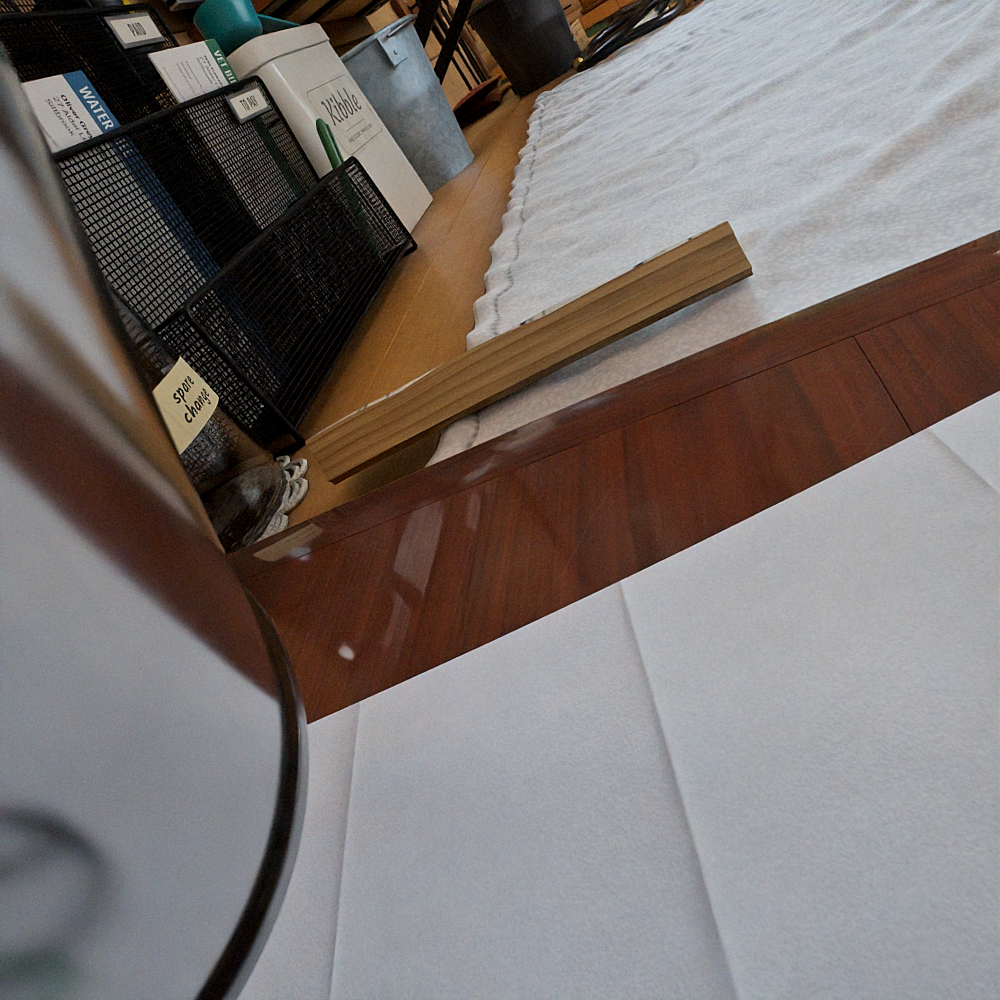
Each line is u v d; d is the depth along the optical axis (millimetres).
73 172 309
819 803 66
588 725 89
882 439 97
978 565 74
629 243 303
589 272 302
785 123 315
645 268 217
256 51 501
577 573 113
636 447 129
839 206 223
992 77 228
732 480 109
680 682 86
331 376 428
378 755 106
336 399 387
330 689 126
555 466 139
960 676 67
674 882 68
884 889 57
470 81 1700
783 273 213
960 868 55
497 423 240
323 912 89
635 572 106
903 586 78
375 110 714
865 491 91
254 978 86
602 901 71
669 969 62
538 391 240
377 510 168
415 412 252
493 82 1154
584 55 985
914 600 76
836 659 76
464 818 88
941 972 51
